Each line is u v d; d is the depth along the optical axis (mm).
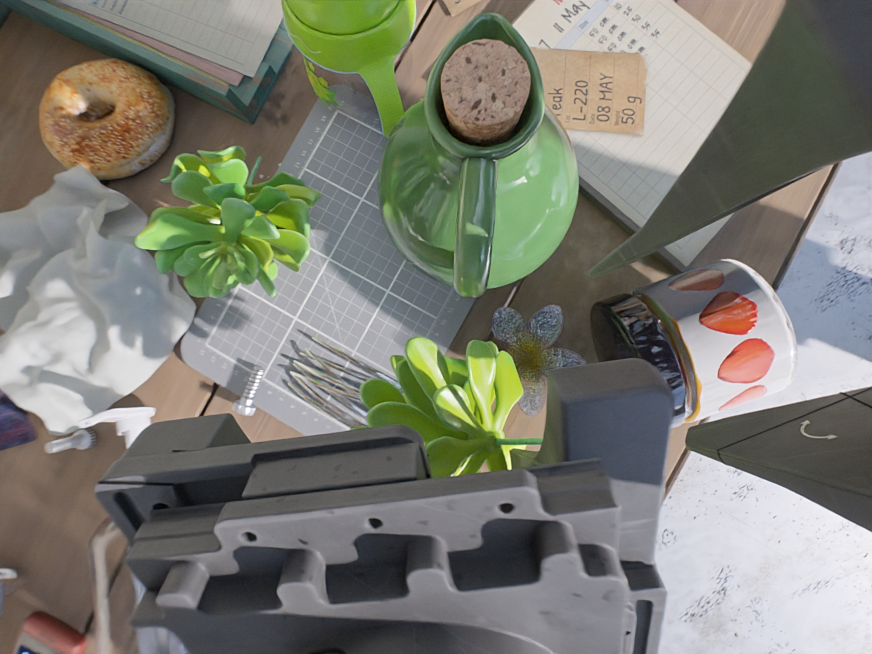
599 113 327
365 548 74
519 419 336
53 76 371
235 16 356
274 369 344
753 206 333
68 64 371
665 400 83
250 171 357
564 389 86
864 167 360
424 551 70
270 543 73
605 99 326
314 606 72
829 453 115
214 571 77
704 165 94
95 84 333
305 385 336
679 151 326
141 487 83
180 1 359
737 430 146
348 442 81
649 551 104
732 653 349
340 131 349
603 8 334
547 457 108
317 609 73
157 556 75
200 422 94
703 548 354
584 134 331
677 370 246
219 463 81
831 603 346
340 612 73
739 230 333
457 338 341
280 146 356
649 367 88
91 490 353
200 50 356
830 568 348
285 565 72
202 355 348
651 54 330
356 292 343
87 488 353
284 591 70
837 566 347
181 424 95
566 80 329
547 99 329
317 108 351
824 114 57
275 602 74
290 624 75
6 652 351
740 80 326
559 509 71
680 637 352
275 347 345
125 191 362
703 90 327
